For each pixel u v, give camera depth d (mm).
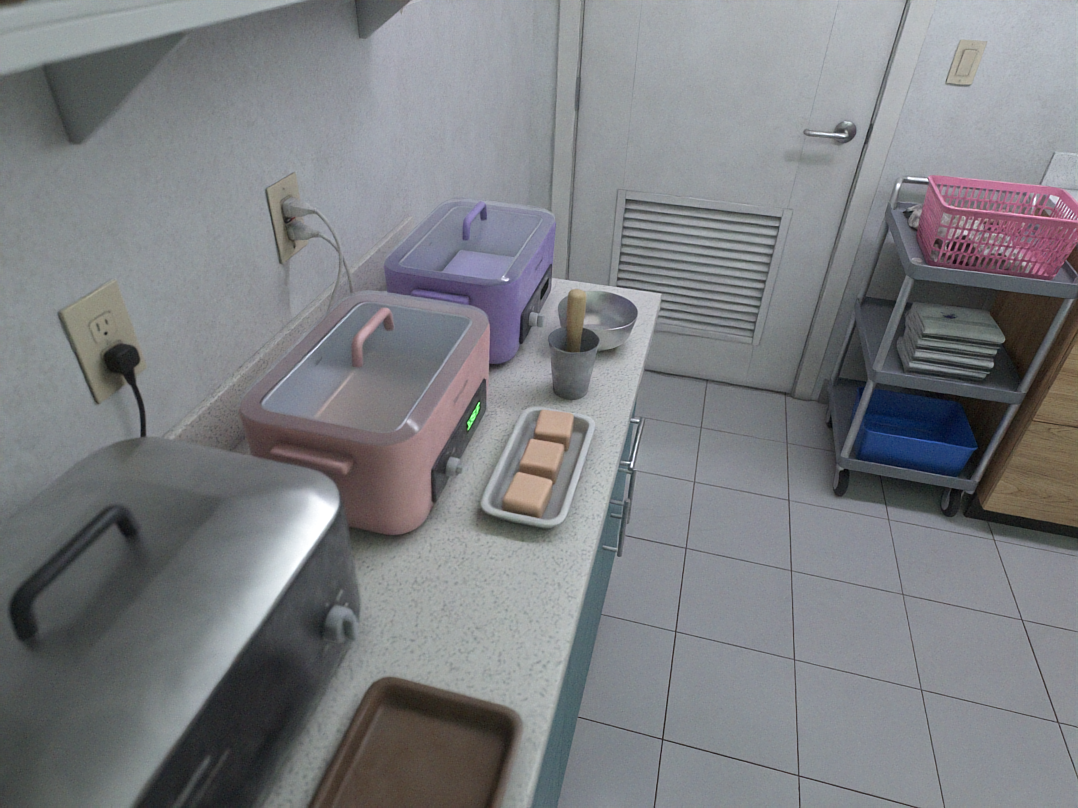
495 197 2214
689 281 2662
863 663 1847
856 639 1905
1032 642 1917
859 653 1871
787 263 2514
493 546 941
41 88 704
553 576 903
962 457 2156
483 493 986
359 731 717
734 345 2746
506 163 2265
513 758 693
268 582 611
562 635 833
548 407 1192
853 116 2204
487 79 1956
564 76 2335
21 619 527
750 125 2292
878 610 1984
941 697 1777
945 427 2368
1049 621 1974
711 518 2252
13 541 622
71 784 464
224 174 982
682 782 1589
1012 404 2009
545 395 1220
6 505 746
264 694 611
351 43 1243
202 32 898
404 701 756
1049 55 1998
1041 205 1950
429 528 963
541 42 2309
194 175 927
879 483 2409
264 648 597
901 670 1835
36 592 533
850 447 2217
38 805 452
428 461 906
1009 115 2100
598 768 1608
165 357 932
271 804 674
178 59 868
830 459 2503
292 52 1084
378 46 1337
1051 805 1578
